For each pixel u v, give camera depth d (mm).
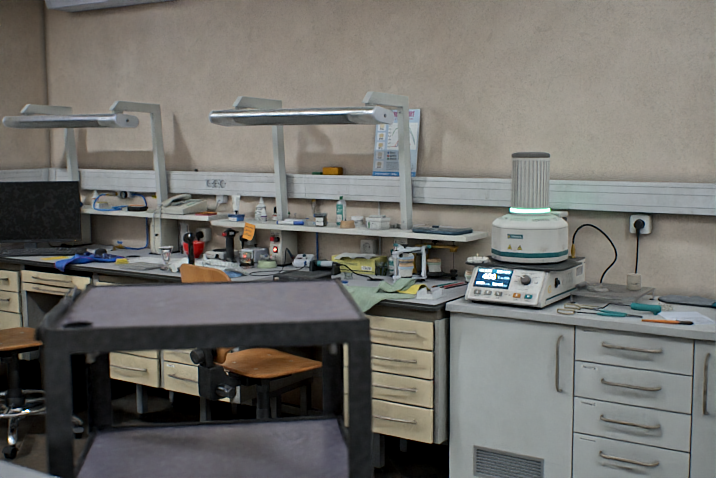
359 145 4236
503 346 3328
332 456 2224
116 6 4996
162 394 5109
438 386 3435
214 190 4680
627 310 3252
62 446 1870
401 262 3823
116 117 4457
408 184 3989
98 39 5126
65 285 4538
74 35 5232
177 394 4924
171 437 2372
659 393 3030
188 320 1952
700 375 2951
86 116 4575
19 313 5030
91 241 5329
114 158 5151
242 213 4670
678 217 3473
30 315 4782
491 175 3883
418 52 4017
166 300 2190
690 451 3013
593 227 3660
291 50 4396
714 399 2934
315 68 4330
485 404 3393
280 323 1907
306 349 4384
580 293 3367
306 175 4347
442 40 3947
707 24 3347
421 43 4005
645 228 3502
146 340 1873
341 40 4233
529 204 3426
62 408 1862
